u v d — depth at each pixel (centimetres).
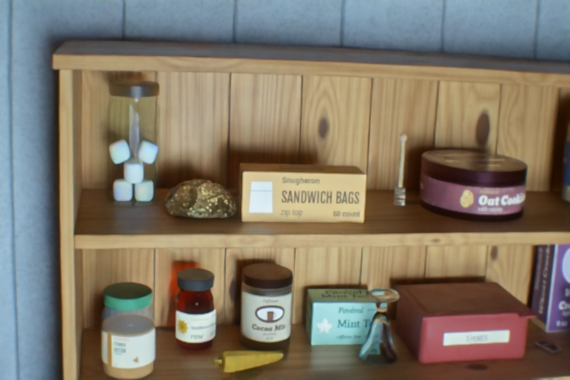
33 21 140.7
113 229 123.2
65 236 118.9
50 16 141.1
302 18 149.4
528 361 146.1
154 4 144.1
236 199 144.5
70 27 142.1
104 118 145.1
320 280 158.4
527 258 166.0
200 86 147.2
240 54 124.2
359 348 149.2
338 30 151.0
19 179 145.4
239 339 150.5
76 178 127.4
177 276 143.2
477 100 157.4
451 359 144.1
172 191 135.2
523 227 135.9
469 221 138.0
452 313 143.0
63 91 114.9
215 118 148.8
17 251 147.8
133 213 132.4
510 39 157.6
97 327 152.1
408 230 130.9
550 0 157.6
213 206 132.2
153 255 151.6
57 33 141.9
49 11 140.9
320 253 157.4
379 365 141.9
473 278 164.5
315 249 157.1
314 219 132.5
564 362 146.0
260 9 147.7
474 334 144.0
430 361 143.4
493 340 145.0
